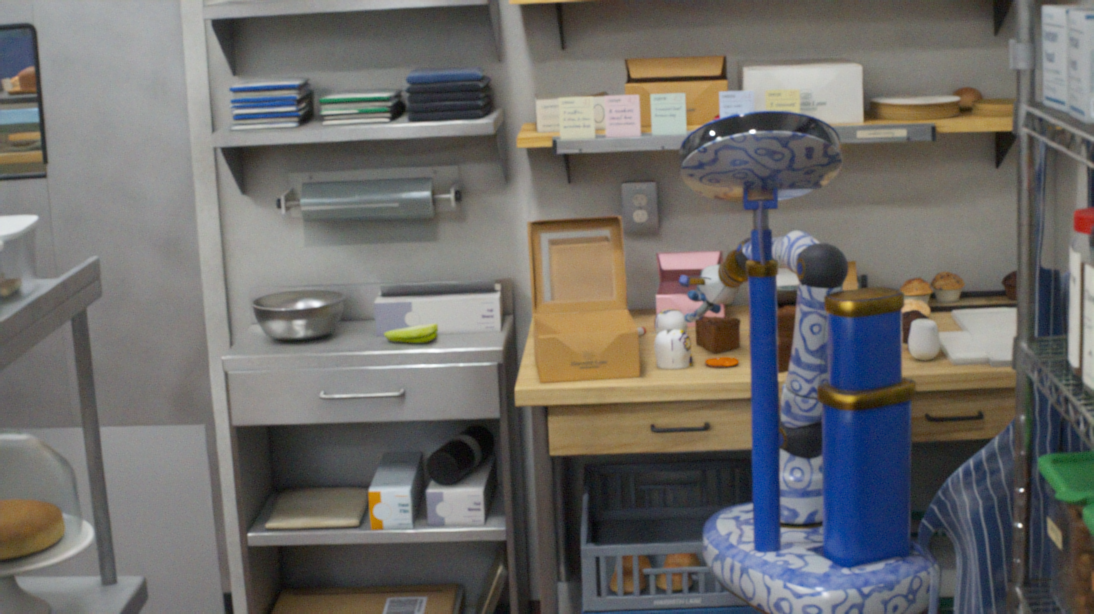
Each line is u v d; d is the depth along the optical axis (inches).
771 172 123.52
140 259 176.64
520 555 169.74
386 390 159.84
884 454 126.99
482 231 171.82
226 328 174.47
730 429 145.87
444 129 158.07
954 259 170.20
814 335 132.60
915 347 145.77
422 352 159.28
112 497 182.02
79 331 100.43
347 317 172.77
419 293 167.20
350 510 168.19
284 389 160.28
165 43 171.99
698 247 171.16
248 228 172.84
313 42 168.77
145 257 176.57
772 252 138.16
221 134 159.11
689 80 164.74
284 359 160.02
